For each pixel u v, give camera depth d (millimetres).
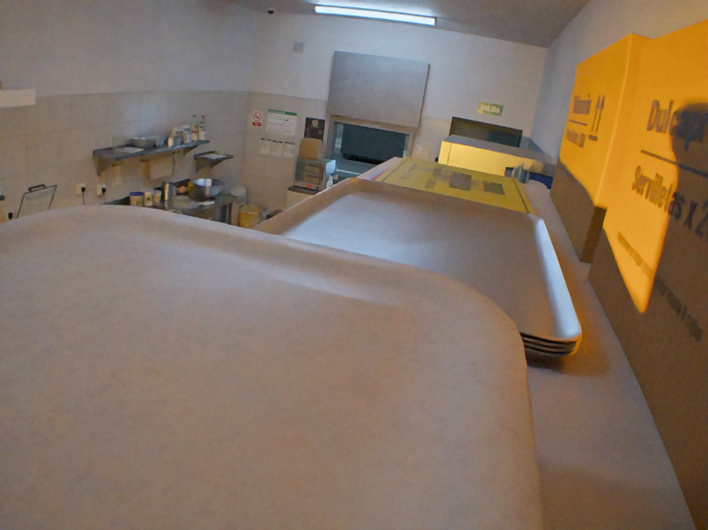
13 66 2865
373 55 5618
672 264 312
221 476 87
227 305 151
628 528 202
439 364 137
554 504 217
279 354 130
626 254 420
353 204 653
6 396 94
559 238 705
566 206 789
